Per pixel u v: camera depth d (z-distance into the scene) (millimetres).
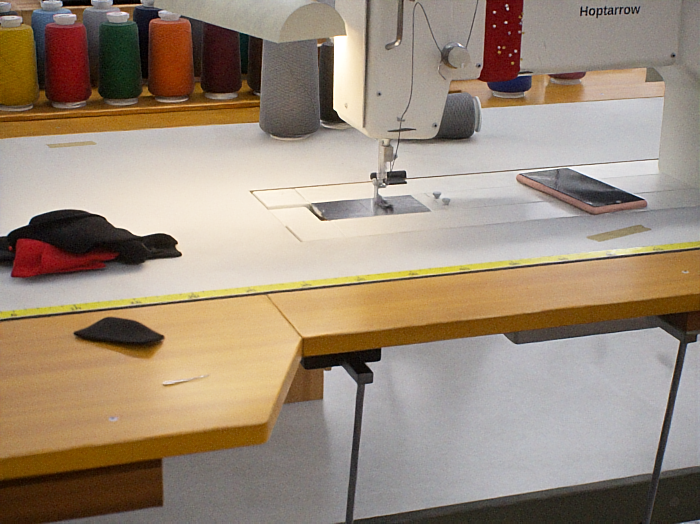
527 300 1221
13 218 1416
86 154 1655
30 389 1029
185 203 1475
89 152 1663
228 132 1766
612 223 1435
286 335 1136
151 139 1727
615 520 1796
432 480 2576
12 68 1795
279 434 2743
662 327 1483
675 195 1535
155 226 1400
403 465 2629
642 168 1638
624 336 3253
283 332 1142
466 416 2834
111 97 1855
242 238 1369
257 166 1618
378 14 1359
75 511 976
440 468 2621
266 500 2494
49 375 1054
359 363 1356
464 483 2567
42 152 1660
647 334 3267
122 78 1846
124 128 1777
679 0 1463
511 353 3146
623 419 2834
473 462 2646
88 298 1207
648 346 3199
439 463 2639
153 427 974
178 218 1426
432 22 1378
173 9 1443
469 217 1446
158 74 1868
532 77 2119
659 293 1243
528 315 1197
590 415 2849
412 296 1226
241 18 1341
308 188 1536
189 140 1725
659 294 1241
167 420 984
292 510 2462
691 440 2749
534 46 1425
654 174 1617
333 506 2478
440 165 1636
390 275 1274
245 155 1663
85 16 1940
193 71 1892
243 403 1013
